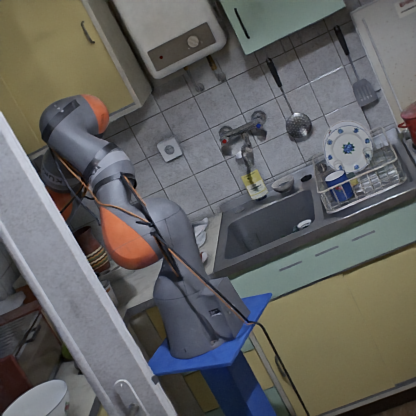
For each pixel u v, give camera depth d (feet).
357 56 10.109
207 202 10.984
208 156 10.741
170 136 10.679
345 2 9.881
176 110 10.543
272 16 9.023
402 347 9.535
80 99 7.530
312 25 10.012
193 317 7.193
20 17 9.329
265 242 10.505
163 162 10.820
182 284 7.154
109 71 9.484
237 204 10.912
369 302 9.351
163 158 10.666
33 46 9.443
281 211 10.358
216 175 10.831
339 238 9.009
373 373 9.638
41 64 9.515
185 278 7.158
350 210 8.905
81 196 8.636
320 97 10.336
